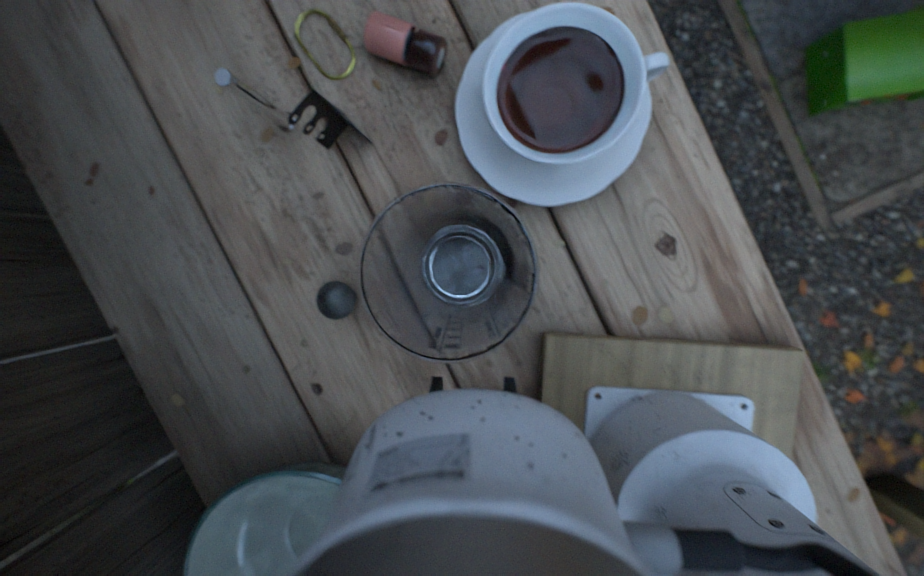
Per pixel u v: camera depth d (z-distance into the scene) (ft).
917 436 3.732
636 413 0.976
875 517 1.093
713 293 1.076
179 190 1.172
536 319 1.120
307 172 1.135
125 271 1.208
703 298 1.079
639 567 0.221
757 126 3.637
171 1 1.124
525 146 0.917
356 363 1.173
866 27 3.128
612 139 0.871
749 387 1.038
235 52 1.122
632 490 0.837
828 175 3.597
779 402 1.036
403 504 0.221
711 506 0.715
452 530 0.199
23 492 0.979
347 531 0.225
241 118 1.137
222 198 1.162
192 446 1.241
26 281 1.202
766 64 3.575
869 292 3.686
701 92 3.650
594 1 1.036
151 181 1.176
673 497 0.791
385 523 0.217
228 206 1.163
